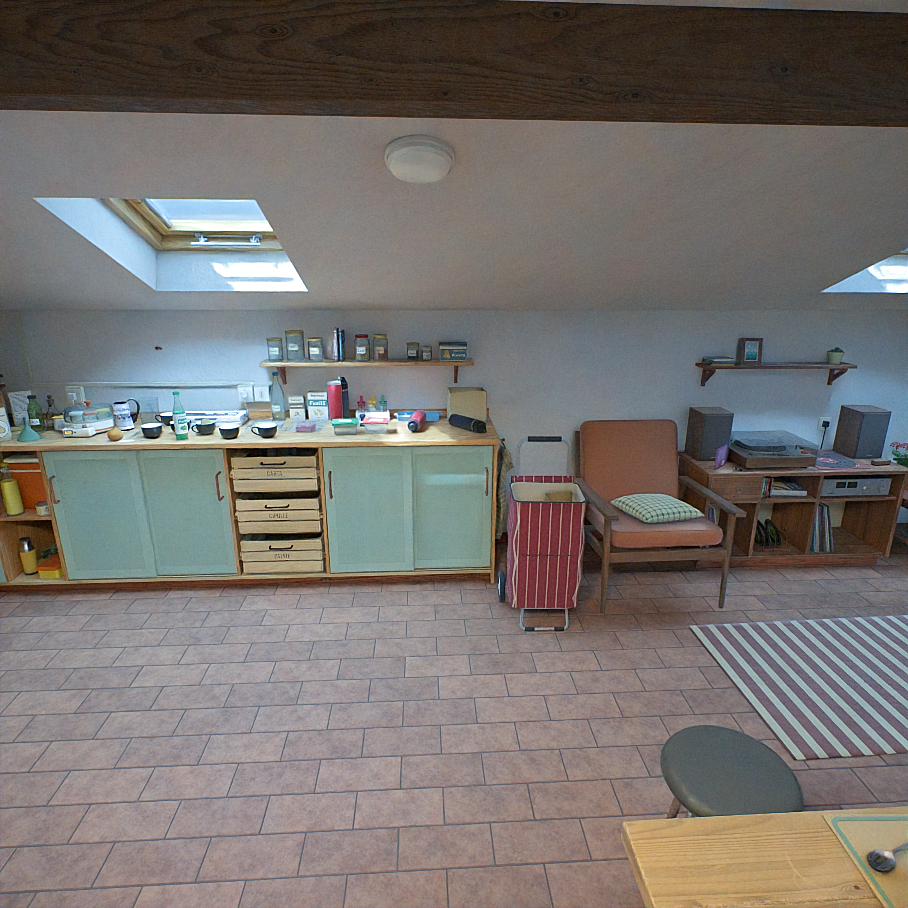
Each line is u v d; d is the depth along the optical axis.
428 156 1.825
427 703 2.496
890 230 2.515
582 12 1.314
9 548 3.273
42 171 1.944
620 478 3.577
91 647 2.857
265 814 1.987
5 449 3.026
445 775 2.140
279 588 3.393
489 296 3.276
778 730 2.349
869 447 3.621
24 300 3.203
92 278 2.900
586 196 2.175
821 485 3.485
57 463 3.096
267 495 3.748
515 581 2.922
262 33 1.289
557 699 2.522
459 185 2.081
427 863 1.822
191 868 1.804
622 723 2.390
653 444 3.592
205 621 3.072
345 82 1.326
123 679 2.635
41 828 1.931
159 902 1.707
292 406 3.531
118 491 3.161
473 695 2.544
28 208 2.189
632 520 3.210
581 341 3.607
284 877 1.781
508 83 1.346
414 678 2.649
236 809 2.002
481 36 1.316
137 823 1.950
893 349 3.742
